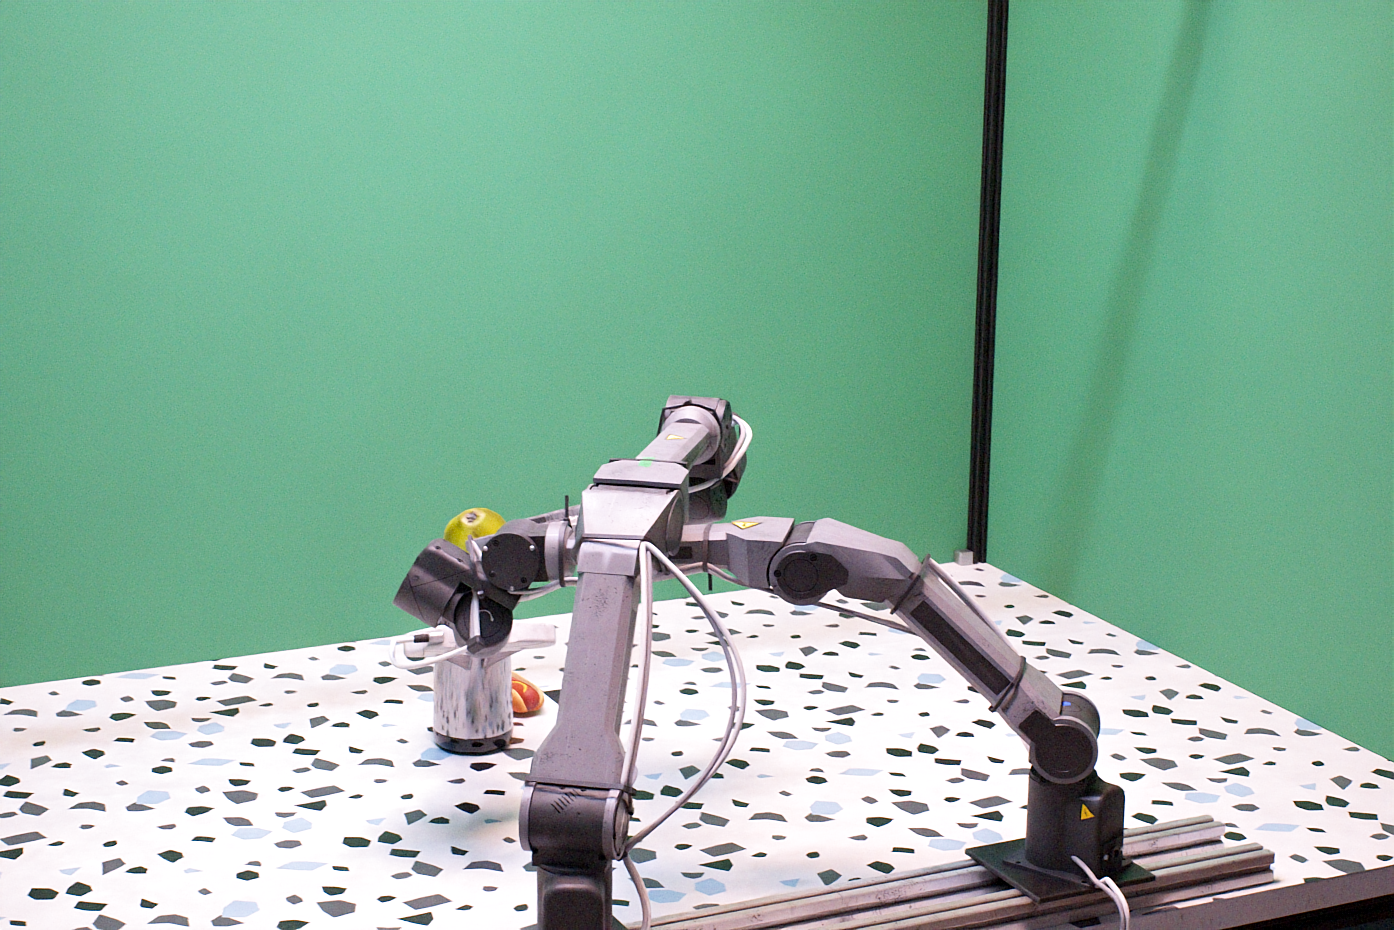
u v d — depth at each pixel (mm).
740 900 2492
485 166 3151
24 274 2944
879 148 3377
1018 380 3456
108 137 2949
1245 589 3067
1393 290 2789
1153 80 3129
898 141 3387
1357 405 2858
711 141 3272
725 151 3284
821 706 3014
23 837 2618
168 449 3062
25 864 2554
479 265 3176
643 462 2436
